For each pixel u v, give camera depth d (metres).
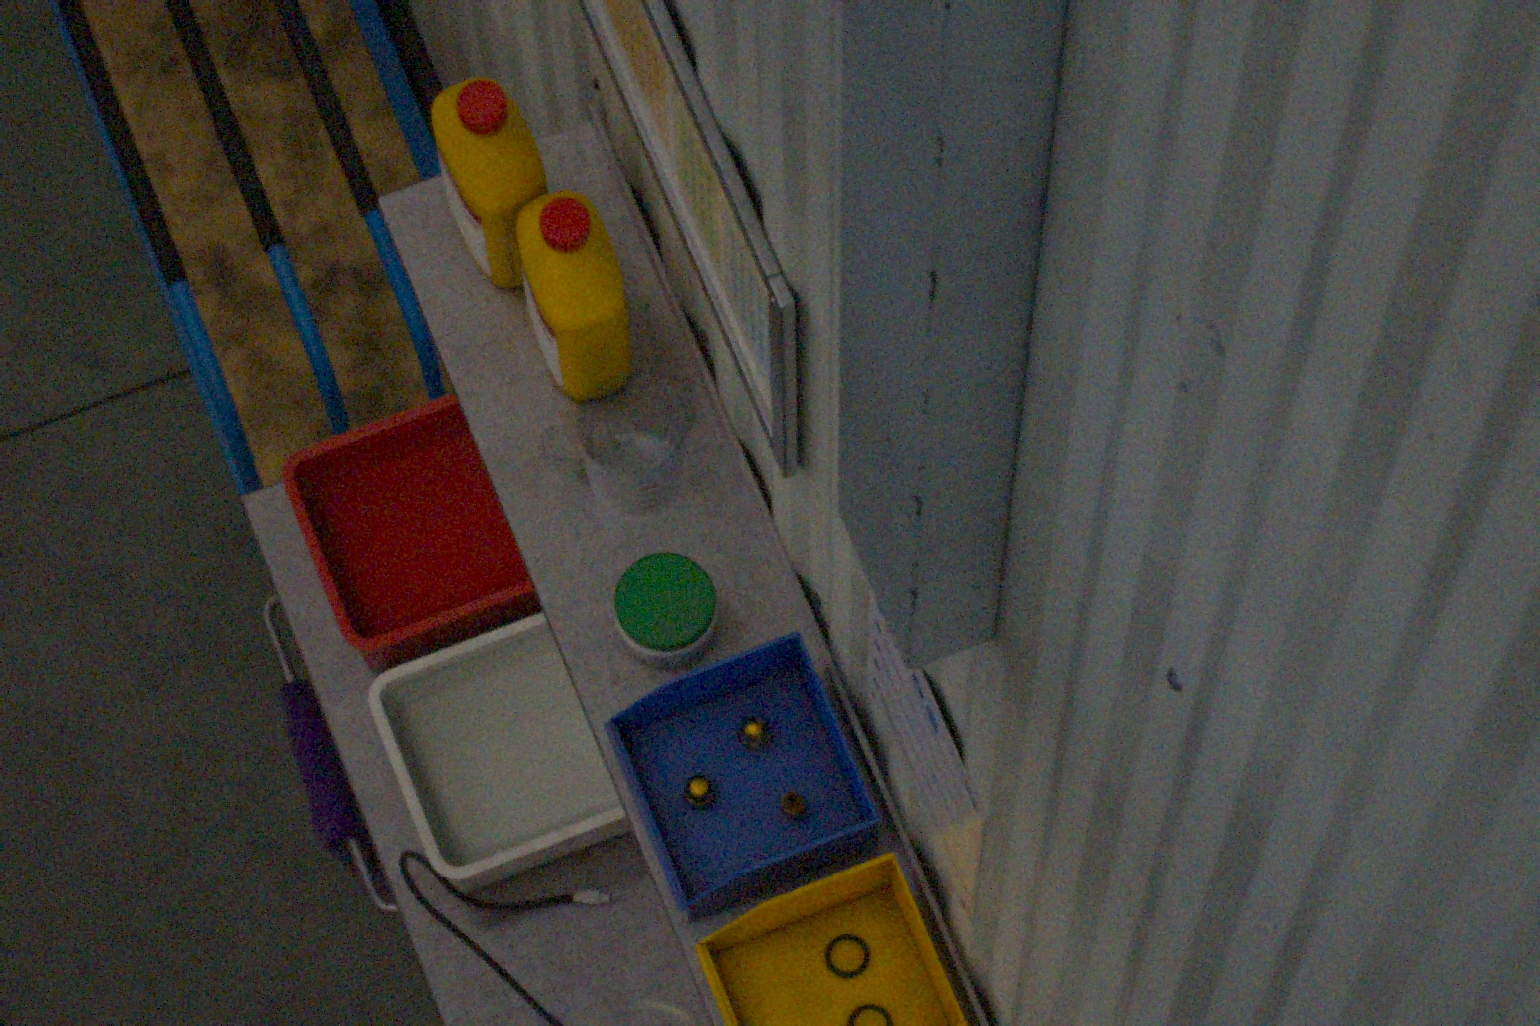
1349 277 1.697
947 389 2.363
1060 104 2.069
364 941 5.121
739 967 3.592
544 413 3.758
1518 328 1.538
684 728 3.660
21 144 5.459
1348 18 1.598
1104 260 2.135
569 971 4.203
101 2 5.337
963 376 2.354
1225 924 2.453
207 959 5.115
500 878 4.219
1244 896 2.381
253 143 5.273
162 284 5.214
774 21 2.759
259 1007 5.096
